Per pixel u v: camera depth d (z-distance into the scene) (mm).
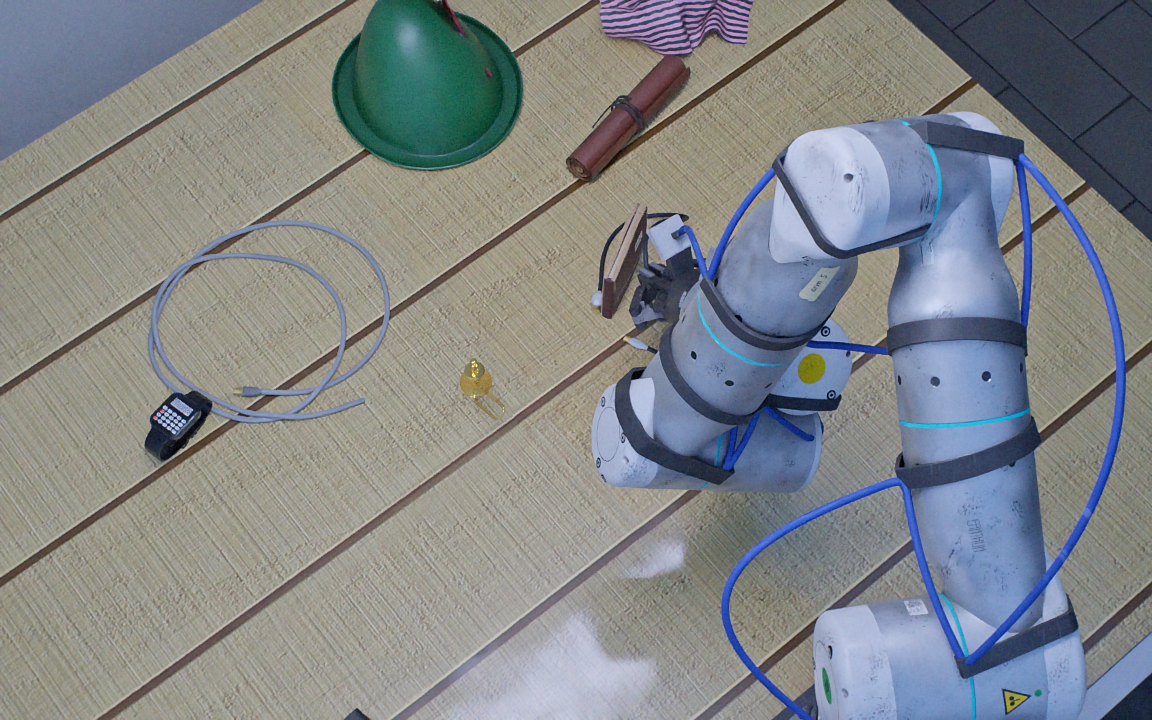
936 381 1329
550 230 2053
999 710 1346
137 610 1843
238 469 1916
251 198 2072
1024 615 1347
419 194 2075
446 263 2033
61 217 2059
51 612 1842
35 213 2062
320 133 2114
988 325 1313
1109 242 2049
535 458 1923
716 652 1825
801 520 1358
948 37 3091
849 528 1887
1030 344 1988
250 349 1982
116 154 2099
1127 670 1821
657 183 2083
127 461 1920
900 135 1311
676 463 1573
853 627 1357
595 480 1911
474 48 2083
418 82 2043
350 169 2091
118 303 2008
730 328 1437
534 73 2154
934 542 1355
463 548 1875
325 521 1889
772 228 1356
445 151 2091
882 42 2177
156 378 1965
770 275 1388
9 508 1895
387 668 1816
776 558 1872
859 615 1371
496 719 1792
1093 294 2017
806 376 1592
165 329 1993
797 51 2171
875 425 1942
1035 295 2017
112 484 1908
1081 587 1858
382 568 1865
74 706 1797
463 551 1874
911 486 1356
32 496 1901
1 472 1914
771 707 1799
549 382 1964
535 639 1830
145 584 1856
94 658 1820
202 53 2166
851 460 1923
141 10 2387
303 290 2016
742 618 1841
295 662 1819
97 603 1847
